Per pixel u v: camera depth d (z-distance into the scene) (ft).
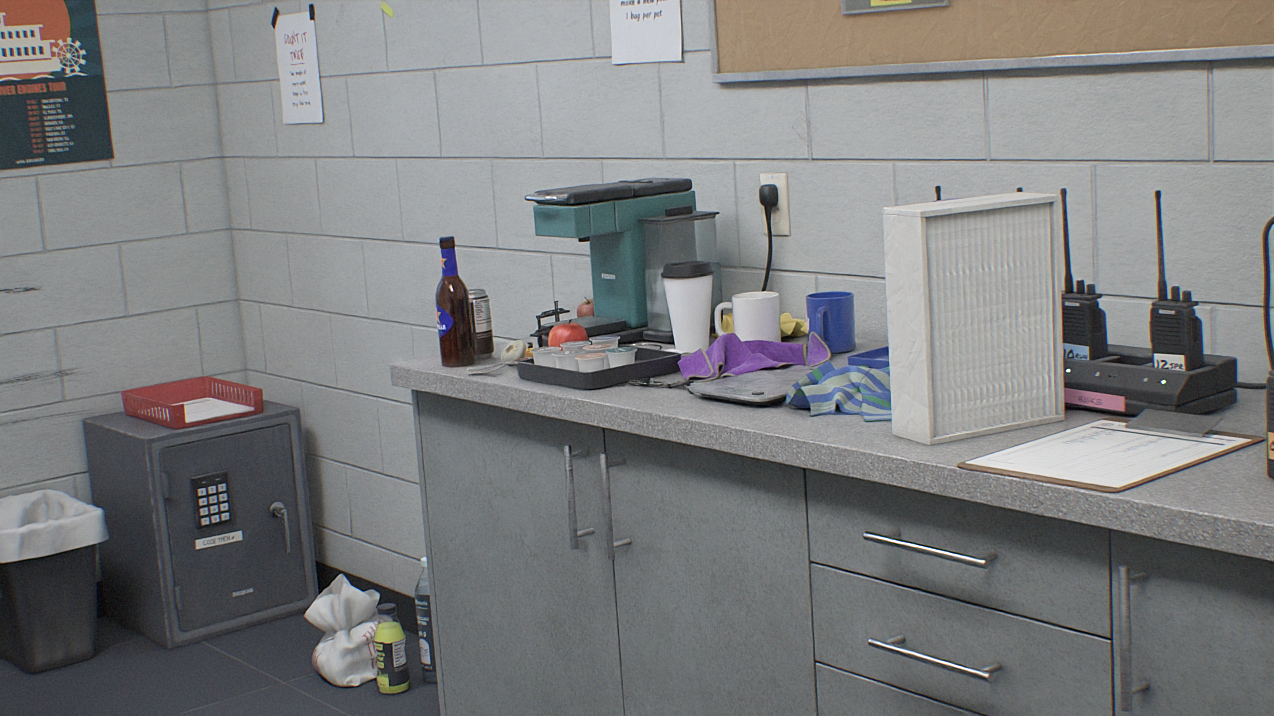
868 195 9.942
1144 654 6.566
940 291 7.334
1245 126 8.022
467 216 13.222
